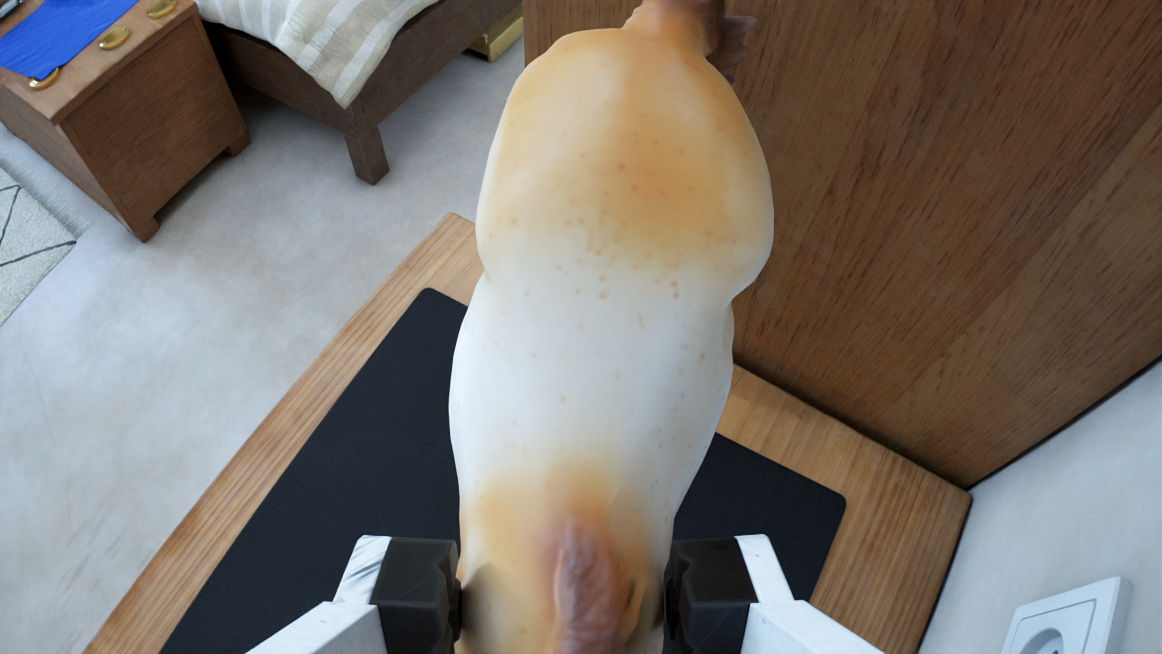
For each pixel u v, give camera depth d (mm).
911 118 285
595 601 93
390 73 1403
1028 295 315
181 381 1293
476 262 543
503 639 95
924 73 265
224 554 417
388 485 446
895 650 400
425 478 450
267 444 458
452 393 119
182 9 1230
